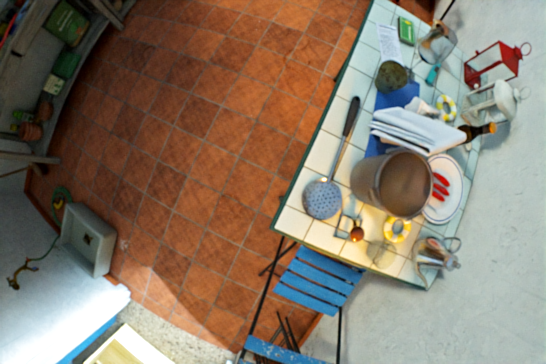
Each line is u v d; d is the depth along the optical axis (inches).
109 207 51.21
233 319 50.16
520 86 16.22
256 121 51.93
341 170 22.36
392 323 25.53
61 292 31.77
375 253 22.03
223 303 50.34
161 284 50.48
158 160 51.65
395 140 17.29
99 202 51.26
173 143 51.79
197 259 50.78
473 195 22.32
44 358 14.59
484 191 20.45
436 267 18.24
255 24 52.93
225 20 53.02
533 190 12.47
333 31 52.85
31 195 51.30
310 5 53.20
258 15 53.05
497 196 17.89
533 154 13.34
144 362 41.33
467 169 22.34
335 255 22.28
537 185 12.03
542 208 10.66
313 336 45.19
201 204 51.26
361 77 22.72
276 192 51.35
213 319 50.14
